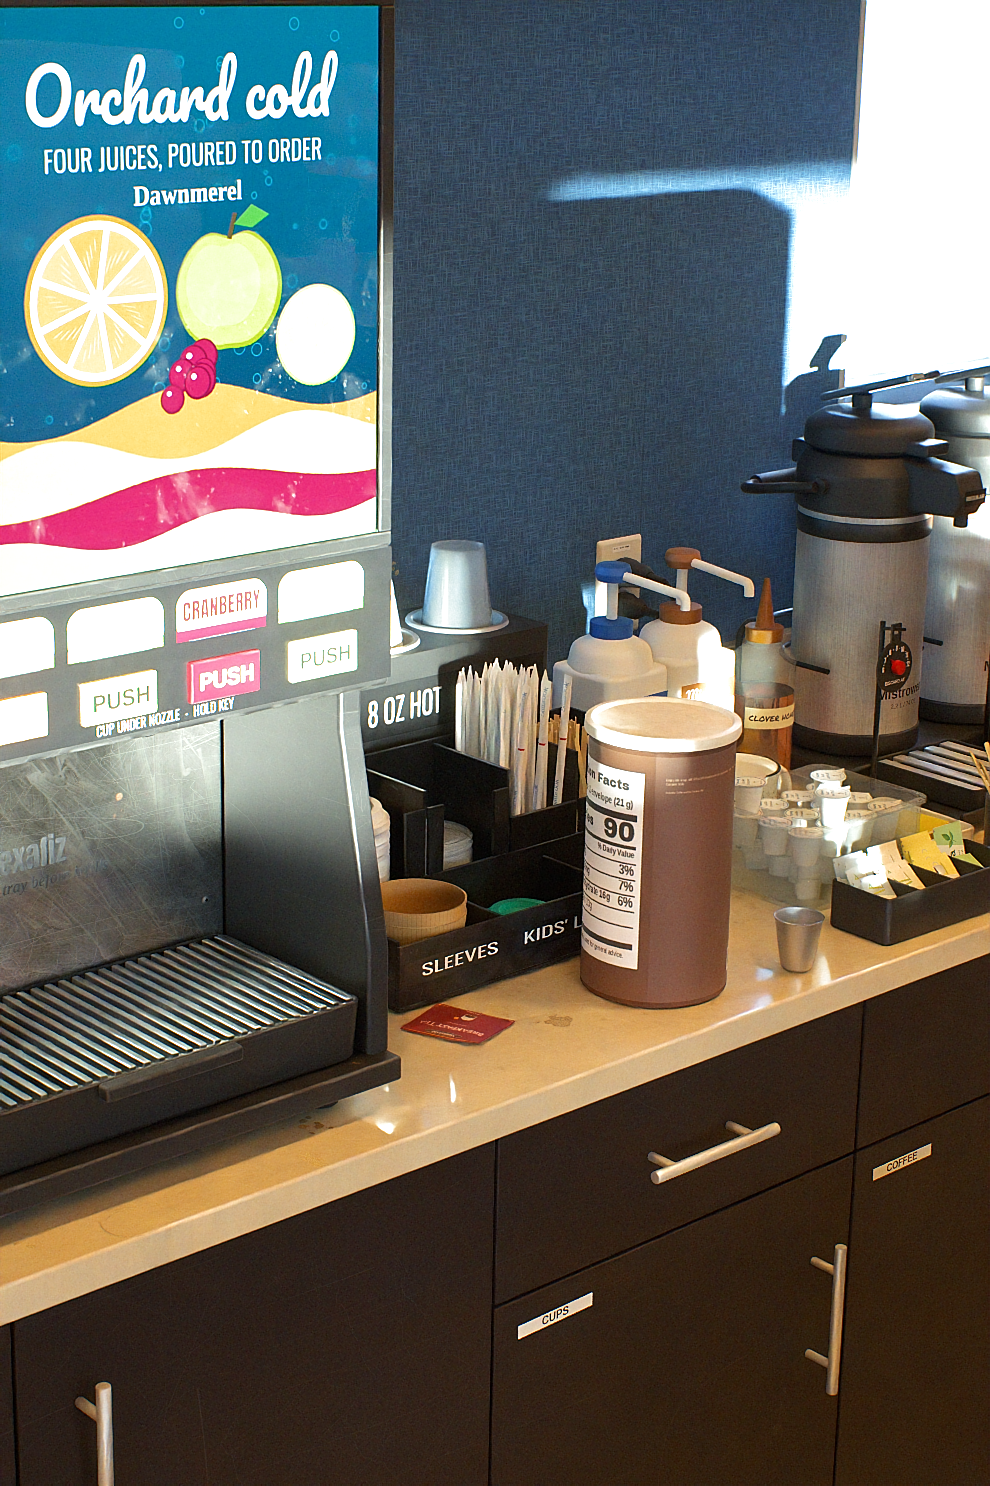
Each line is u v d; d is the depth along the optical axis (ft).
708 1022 7.303
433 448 9.170
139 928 6.865
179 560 5.857
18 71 5.305
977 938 8.035
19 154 5.350
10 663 5.623
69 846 6.653
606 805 7.281
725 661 8.920
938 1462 8.732
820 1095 7.821
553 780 8.123
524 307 9.304
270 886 6.859
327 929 6.705
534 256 9.280
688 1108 7.418
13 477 5.518
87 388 5.590
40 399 5.518
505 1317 7.099
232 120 5.680
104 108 5.459
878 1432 8.449
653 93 9.484
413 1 8.660
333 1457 6.774
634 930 7.322
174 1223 6.120
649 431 9.873
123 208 5.546
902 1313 8.383
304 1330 6.597
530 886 8.007
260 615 6.051
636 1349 7.512
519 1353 7.172
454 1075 6.934
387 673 6.355
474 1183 6.893
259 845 6.861
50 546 5.619
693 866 7.274
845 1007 7.803
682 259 9.779
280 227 5.831
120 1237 6.045
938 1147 8.302
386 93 5.924
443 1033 7.169
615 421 9.740
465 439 9.261
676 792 7.196
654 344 9.784
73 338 5.538
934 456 9.486
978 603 9.572
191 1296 6.314
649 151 9.537
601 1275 7.330
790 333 10.274
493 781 7.899
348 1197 6.593
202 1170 6.378
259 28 5.672
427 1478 7.038
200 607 5.930
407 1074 6.935
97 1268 5.988
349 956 6.656
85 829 6.674
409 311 8.955
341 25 5.816
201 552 5.892
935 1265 8.446
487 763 7.904
